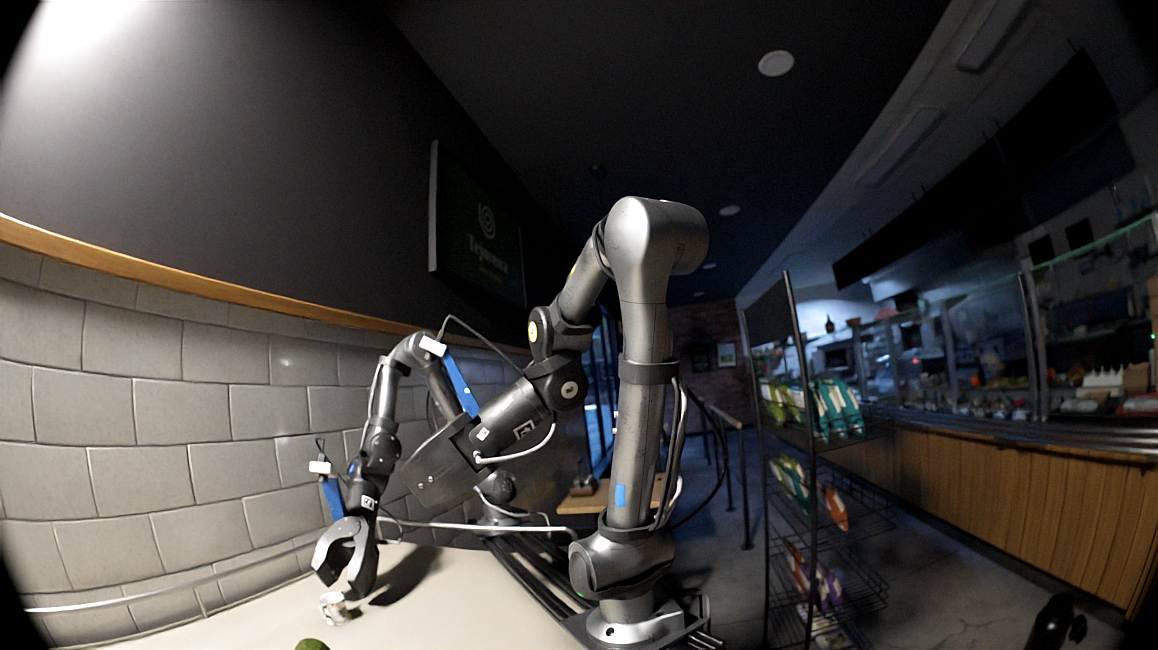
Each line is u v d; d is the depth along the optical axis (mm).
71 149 144
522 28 1247
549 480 2131
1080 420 590
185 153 397
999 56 938
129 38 182
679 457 348
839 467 3321
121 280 286
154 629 162
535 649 370
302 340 698
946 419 1471
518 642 387
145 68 250
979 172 1869
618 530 363
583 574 356
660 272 314
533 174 2418
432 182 1323
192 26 321
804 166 2539
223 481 433
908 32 1079
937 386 2460
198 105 403
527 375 532
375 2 940
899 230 3332
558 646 376
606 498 2007
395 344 1036
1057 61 641
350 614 414
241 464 482
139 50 219
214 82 427
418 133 1262
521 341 2081
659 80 1643
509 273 1979
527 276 2351
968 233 3166
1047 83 808
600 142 2149
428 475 440
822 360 6749
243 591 381
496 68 1451
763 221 3657
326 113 787
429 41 1213
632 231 304
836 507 823
